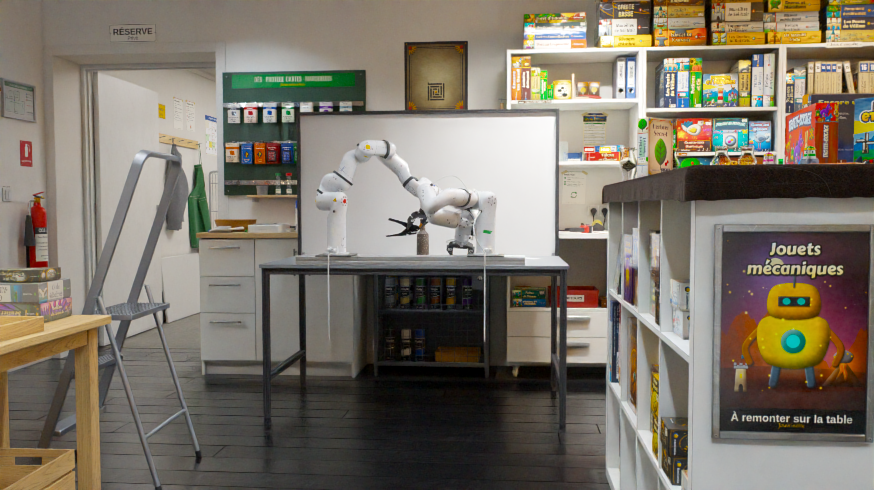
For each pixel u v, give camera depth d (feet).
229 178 17.585
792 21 15.192
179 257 24.935
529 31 15.631
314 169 15.230
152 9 17.615
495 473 10.278
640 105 15.376
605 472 10.305
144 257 10.806
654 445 6.900
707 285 5.288
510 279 17.058
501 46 16.920
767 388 5.269
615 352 9.776
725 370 5.290
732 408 5.298
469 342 17.232
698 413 5.335
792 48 15.177
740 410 5.293
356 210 15.198
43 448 9.668
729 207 5.249
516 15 16.857
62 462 8.529
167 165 24.384
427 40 17.065
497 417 13.011
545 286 16.993
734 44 15.164
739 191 5.158
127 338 20.968
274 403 13.983
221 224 16.629
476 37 16.961
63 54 17.841
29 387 15.282
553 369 14.904
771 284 5.233
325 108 16.968
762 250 5.228
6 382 9.101
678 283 6.172
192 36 17.558
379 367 17.096
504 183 14.925
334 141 15.169
